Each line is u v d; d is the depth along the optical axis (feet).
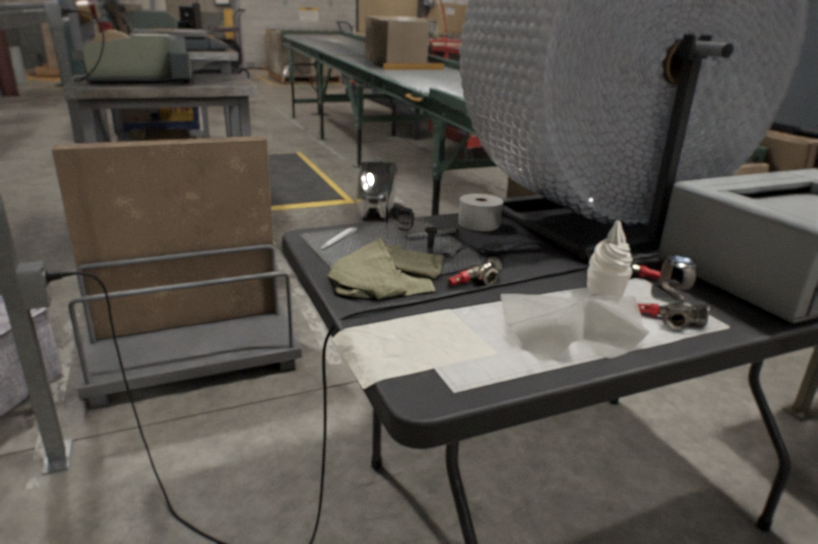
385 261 3.481
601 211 3.944
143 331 6.456
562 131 3.591
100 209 5.805
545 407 2.546
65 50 8.797
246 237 6.503
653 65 3.636
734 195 3.505
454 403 2.432
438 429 2.342
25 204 11.322
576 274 3.711
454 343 2.869
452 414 2.369
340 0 38.529
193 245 6.306
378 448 4.997
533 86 3.394
